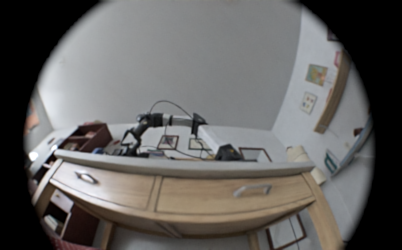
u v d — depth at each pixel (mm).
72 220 325
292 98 1332
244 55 1153
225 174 287
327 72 594
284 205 223
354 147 322
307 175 293
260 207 226
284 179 291
